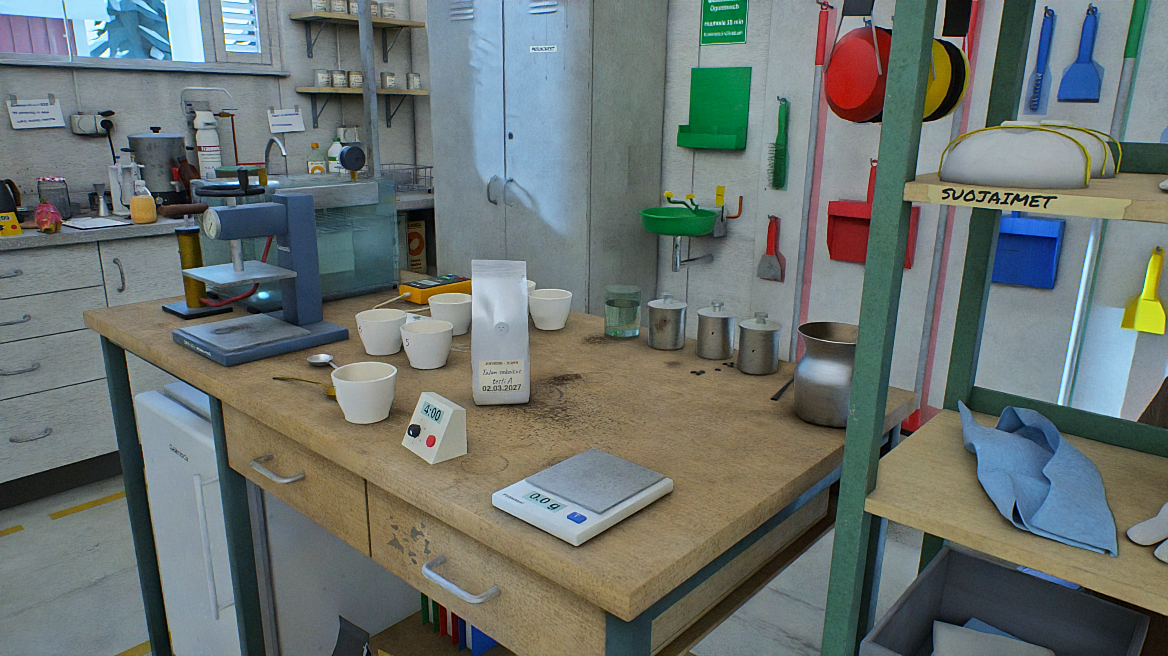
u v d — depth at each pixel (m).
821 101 2.710
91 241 2.648
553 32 2.861
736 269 3.081
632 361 1.412
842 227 2.717
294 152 3.762
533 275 3.184
